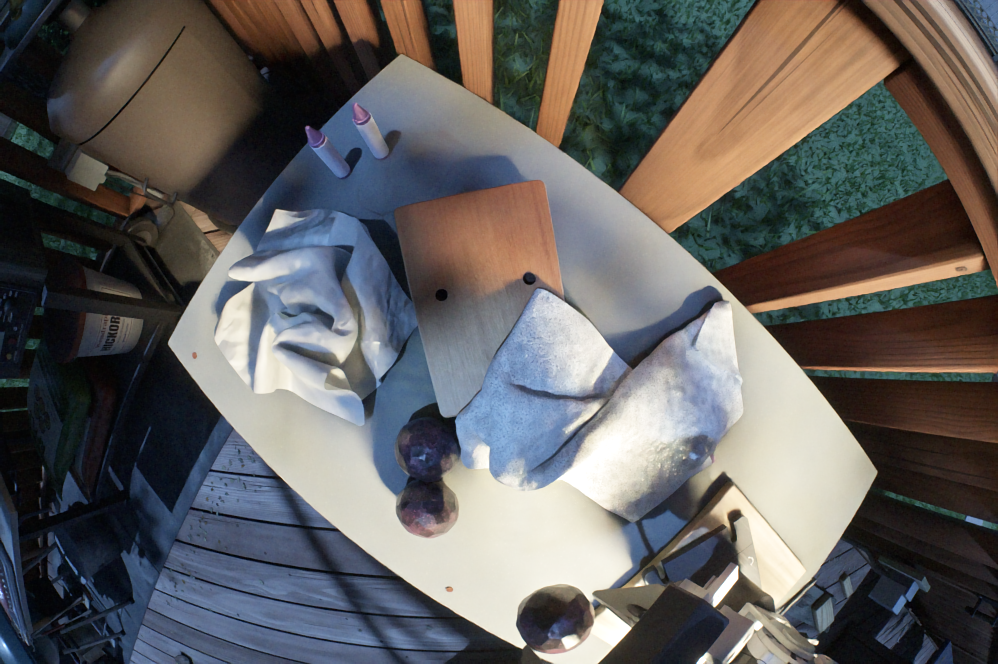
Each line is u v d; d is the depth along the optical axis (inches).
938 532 15.25
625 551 13.69
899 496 61.77
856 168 67.56
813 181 68.06
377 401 14.05
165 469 39.14
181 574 38.02
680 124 11.72
